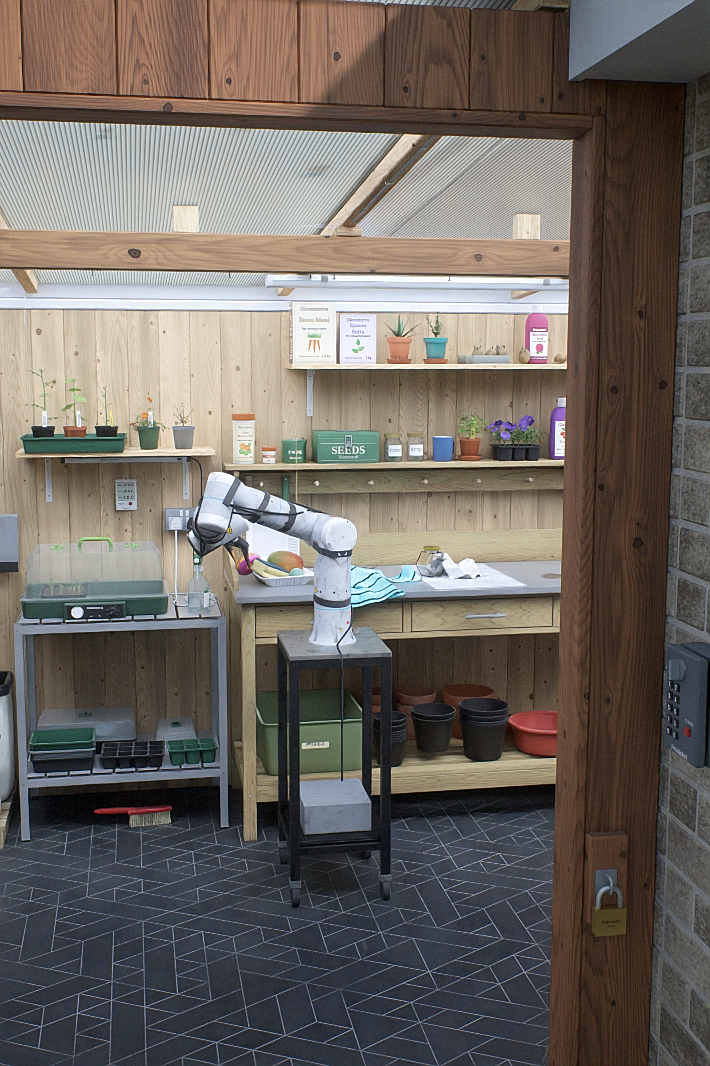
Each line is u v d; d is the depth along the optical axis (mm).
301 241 3420
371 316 4880
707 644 1774
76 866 4338
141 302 4820
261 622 4471
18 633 4446
